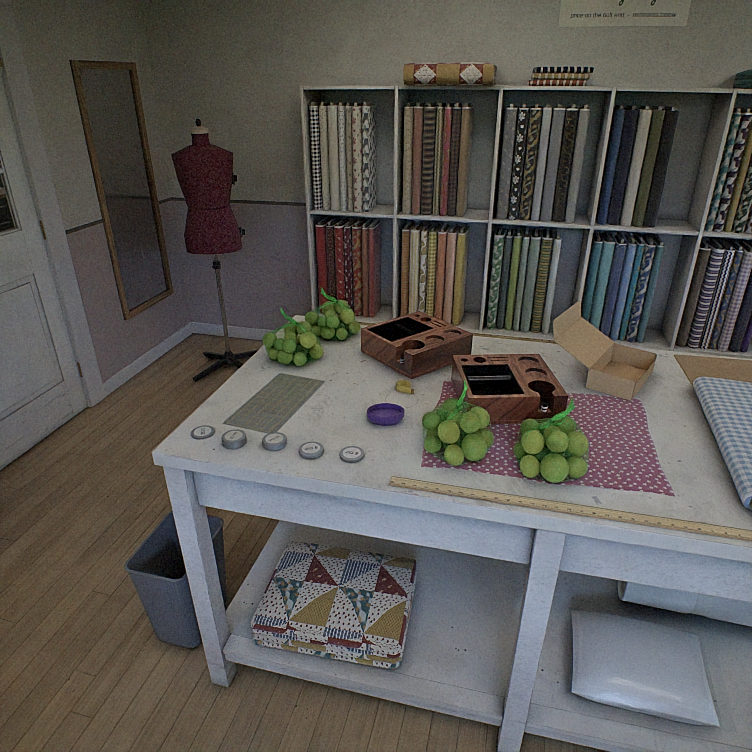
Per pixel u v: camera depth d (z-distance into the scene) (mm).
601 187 3003
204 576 1545
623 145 2823
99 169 3180
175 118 3615
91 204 3162
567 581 1925
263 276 3971
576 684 1522
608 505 1194
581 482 1261
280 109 3428
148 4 3338
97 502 2568
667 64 2842
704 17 2716
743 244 2982
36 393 2948
